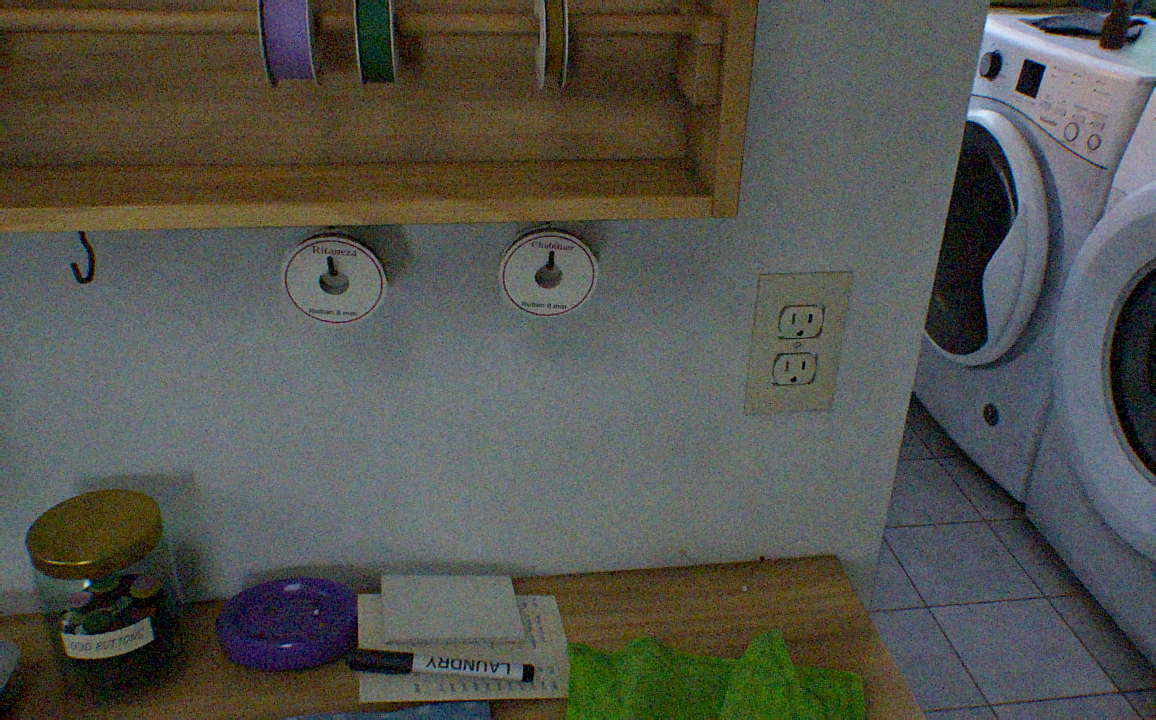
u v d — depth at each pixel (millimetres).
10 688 685
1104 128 1892
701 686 689
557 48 546
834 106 664
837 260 718
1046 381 2117
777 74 648
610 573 811
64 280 641
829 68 652
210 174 595
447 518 772
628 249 690
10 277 635
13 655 674
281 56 526
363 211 562
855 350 756
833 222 704
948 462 2435
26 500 710
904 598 1993
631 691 647
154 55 581
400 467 744
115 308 655
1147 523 1742
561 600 781
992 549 2141
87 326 657
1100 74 1898
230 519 743
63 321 653
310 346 688
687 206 590
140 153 605
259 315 672
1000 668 1832
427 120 622
